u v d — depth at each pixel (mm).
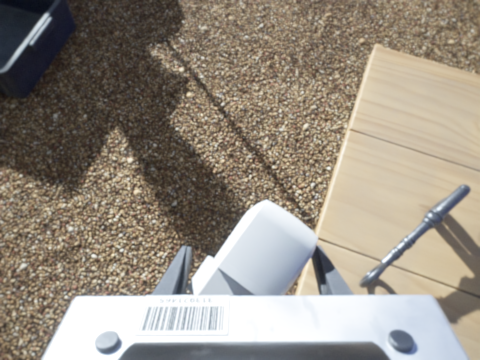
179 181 1347
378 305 111
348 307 111
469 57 1620
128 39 1615
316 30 1654
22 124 1433
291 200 1331
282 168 1381
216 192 1336
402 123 562
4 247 1243
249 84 1528
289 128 1454
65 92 1491
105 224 1278
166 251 1250
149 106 1475
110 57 1567
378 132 554
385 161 535
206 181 1350
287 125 1456
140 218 1291
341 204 507
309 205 1328
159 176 1356
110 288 1191
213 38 1628
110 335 102
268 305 112
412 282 468
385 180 523
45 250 1242
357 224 496
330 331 103
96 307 113
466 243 489
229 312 110
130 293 1191
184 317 109
